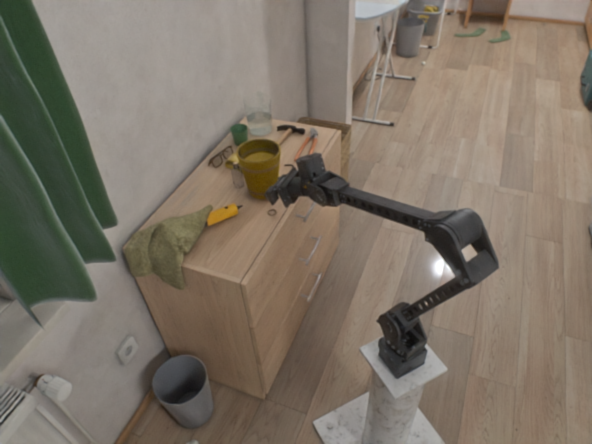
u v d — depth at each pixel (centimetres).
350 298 217.7
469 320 205.0
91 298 96.7
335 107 275.5
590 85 331.9
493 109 342.4
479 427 169.5
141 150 145.4
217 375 183.8
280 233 148.7
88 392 147.7
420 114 341.6
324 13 239.8
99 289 141.7
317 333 204.2
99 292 142.1
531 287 216.8
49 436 116.3
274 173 151.9
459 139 314.1
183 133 164.9
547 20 471.6
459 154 300.8
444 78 384.3
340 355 195.4
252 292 137.3
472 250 236.6
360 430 170.0
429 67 401.6
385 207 98.1
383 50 395.9
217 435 172.5
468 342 196.7
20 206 81.9
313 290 191.7
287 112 253.0
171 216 154.6
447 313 208.4
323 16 241.1
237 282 131.5
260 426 174.3
